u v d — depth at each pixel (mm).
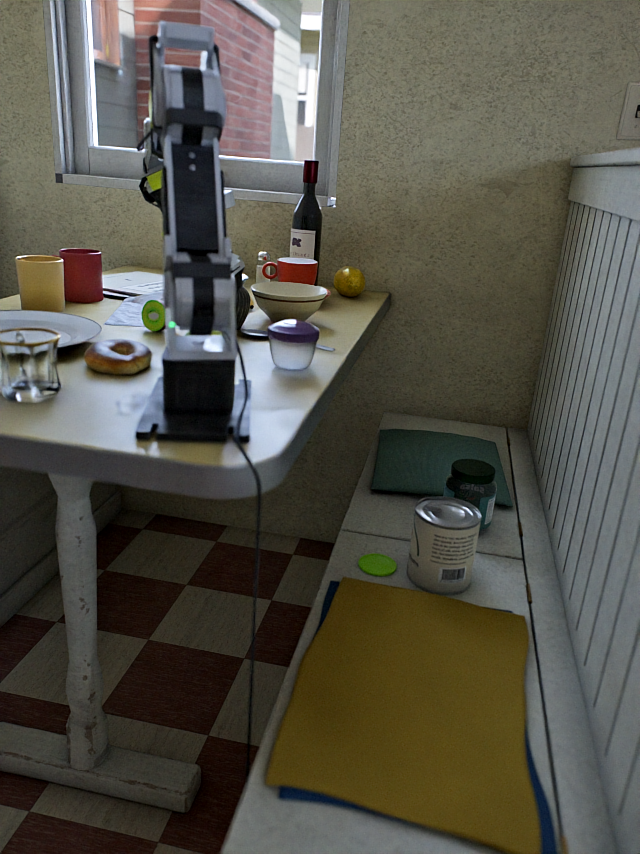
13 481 1603
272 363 1100
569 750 811
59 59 1781
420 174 1678
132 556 1930
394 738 802
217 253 855
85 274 1398
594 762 797
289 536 2088
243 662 1559
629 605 756
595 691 844
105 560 1903
